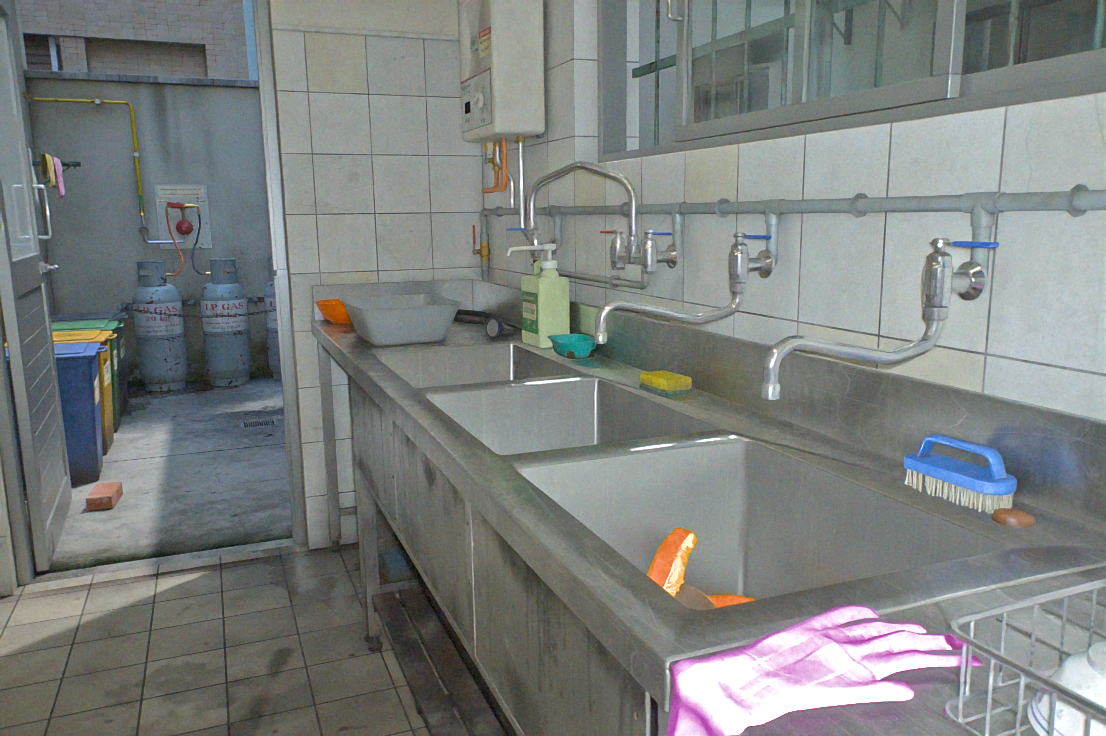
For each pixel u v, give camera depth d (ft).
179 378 20.078
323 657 7.862
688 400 5.435
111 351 15.836
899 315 4.300
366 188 9.926
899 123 4.203
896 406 4.094
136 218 20.114
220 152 20.528
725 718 1.997
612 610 2.614
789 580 4.256
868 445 4.292
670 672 2.292
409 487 5.411
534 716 3.441
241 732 6.754
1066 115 3.408
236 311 20.192
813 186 4.821
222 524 11.290
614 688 2.678
